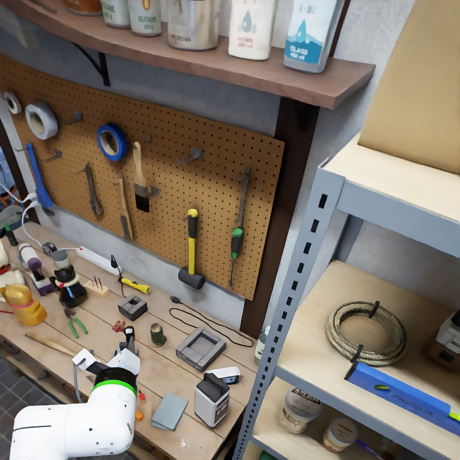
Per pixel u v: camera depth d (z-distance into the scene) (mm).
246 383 1320
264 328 1385
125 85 992
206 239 1205
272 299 1248
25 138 1403
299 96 570
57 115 1205
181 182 1100
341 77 602
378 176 427
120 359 809
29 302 1384
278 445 1087
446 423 665
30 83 1175
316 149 821
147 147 1081
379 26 626
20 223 3306
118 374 754
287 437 1104
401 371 761
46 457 615
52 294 1570
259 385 857
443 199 402
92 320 1485
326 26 560
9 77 1218
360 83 617
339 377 747
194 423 1214
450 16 376
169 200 1183
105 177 1291
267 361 766
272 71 608
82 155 1279
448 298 877
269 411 1156
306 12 563
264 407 1164
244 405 1265
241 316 1418
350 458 1070
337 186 428
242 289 1270
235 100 848
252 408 964
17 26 869
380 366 768
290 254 1073
